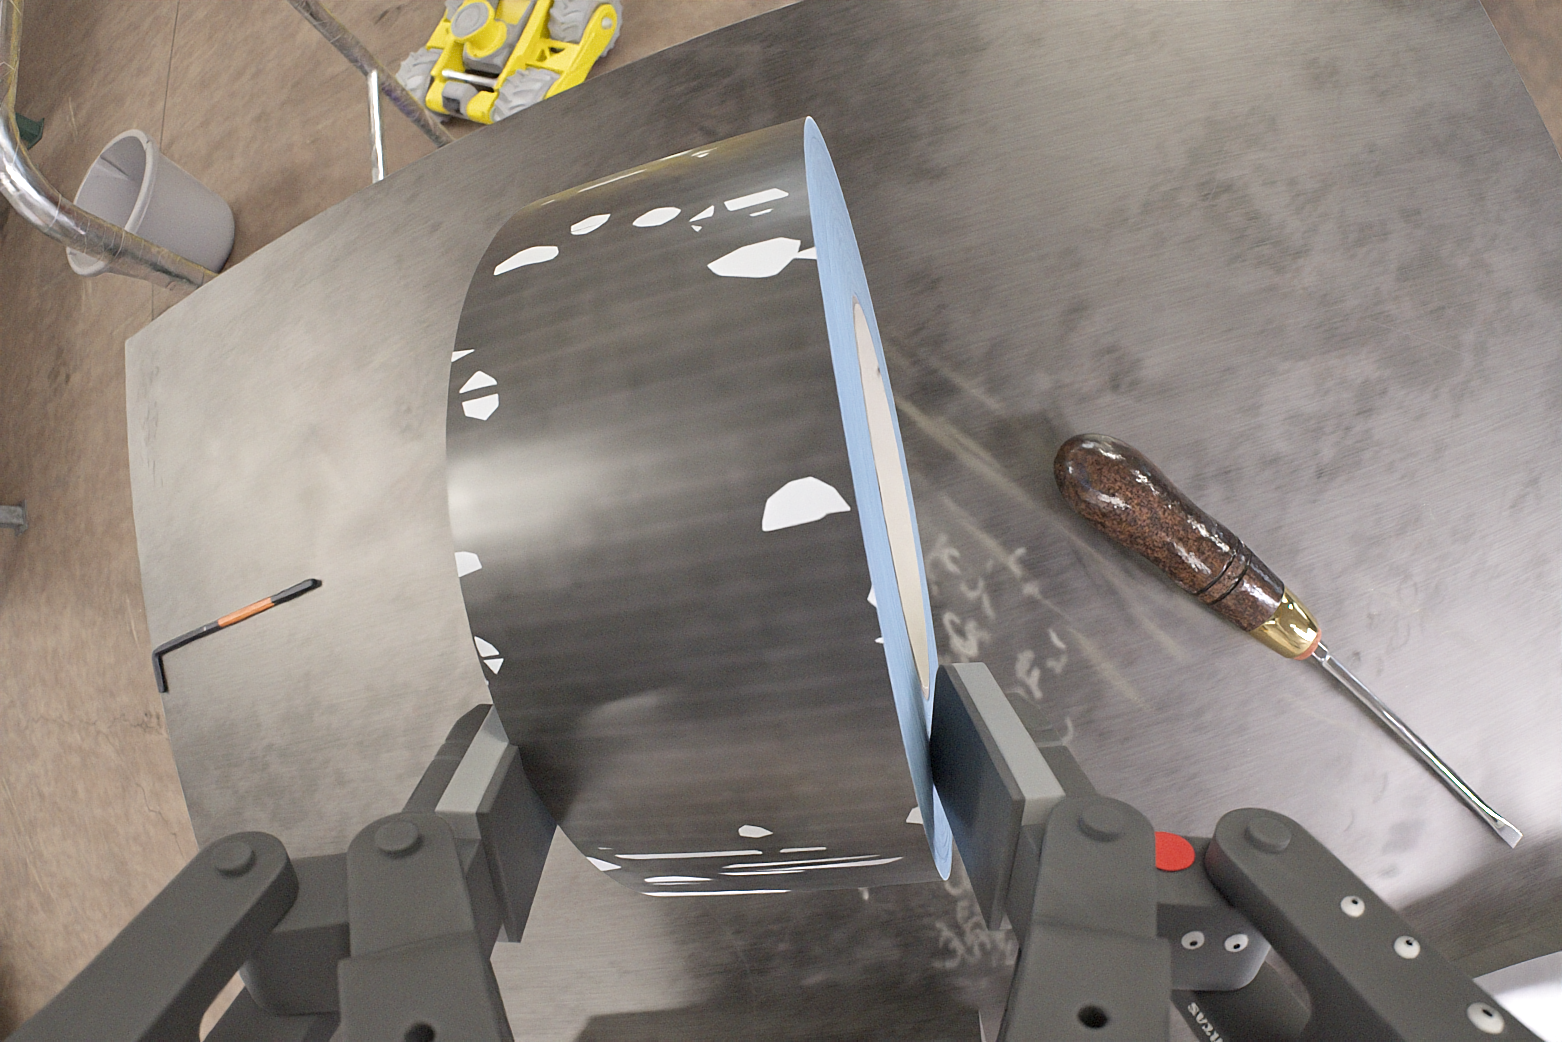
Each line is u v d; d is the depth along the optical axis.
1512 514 0.219
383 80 0.755
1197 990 0.071
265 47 1.347
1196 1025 0.069
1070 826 0.075
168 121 1.410
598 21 1.061
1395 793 0.224
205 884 0.062
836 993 0.263
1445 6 0.229
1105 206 0.260
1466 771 0.217
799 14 0.290
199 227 1.168
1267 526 0.242
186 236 1.145
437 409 0.312
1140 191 0.258
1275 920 0.060
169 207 1.080
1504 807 0.211
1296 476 0.241
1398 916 0.054
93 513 1.365
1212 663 0.244
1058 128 0.265
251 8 1.379
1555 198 0.217
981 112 0.272
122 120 1.467
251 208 1.303
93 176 1.064
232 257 1.304
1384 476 0.233
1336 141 0.241
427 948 0.054
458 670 0.303
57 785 1.377
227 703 0.331
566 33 1.058
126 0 1.537
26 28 1.672
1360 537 0.234
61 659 1.379
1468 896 0.211
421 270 0.319
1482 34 0.225
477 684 0.301
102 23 1.557
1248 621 0.225
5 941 1.435
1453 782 0.211
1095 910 0.063
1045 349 0.263
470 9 1.005
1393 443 0.233
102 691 1.334
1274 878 0.063
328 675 0.317
